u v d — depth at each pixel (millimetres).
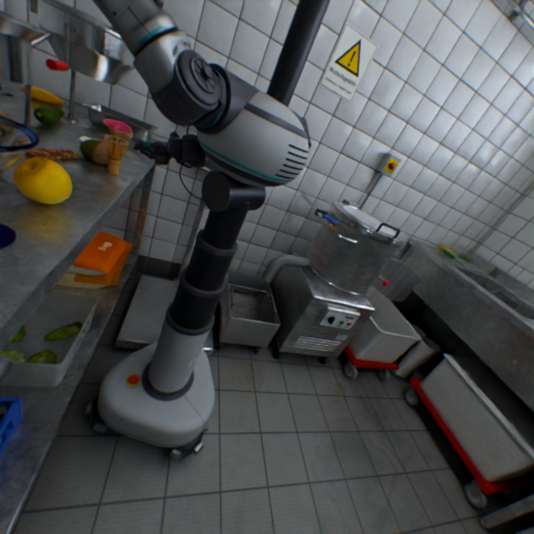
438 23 1276
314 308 1374
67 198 525
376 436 1437
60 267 413
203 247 647
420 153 1641
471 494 1325
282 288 1690
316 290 1384
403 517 1145
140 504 849
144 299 1462
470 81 1455
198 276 687
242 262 1847
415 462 1401
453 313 1609
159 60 350
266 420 1256
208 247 642
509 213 2047
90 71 775
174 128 1309
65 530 745
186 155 626
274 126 463
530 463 1180
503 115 1605
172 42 352
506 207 2036
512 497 1405
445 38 1316
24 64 473
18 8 991
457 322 1575
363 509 1106
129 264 1482
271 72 1256
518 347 1289
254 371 1464
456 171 1766
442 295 1699
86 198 588
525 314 1698
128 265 1472
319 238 1425
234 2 1095
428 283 1809
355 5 1176
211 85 394
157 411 861
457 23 1289
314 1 432
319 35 1212
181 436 858
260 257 1853
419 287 1865
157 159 664
